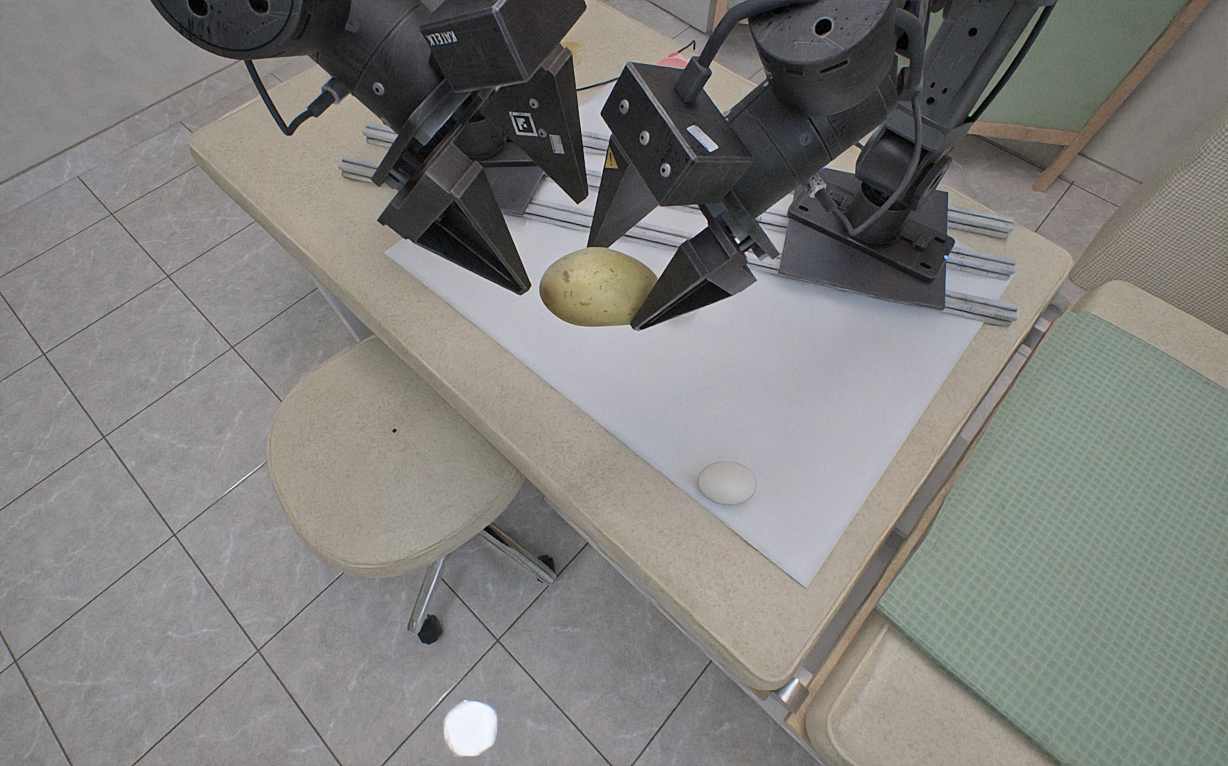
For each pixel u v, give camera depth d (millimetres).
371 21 287
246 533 1260
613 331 684
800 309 697
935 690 510
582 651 1149
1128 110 1553
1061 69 1428
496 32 244
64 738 1083
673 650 1149
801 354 668
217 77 1890
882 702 506
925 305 670
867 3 240
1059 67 1425
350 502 776
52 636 1165
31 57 1546
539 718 1095
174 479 1318
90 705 1108
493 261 356
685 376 655
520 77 258
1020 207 1698
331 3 249
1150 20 1304
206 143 842
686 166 269
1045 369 636
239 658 1145
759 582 553
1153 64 1373
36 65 1562
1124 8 1294
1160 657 500
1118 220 1467
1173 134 1521
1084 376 629
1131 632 510
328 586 1208
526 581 1211
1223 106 1284
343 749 1073
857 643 550
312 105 300
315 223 768
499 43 248
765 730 1085
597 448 617
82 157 1752
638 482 600
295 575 1219
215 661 1143
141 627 1172
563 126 368
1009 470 581
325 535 762
